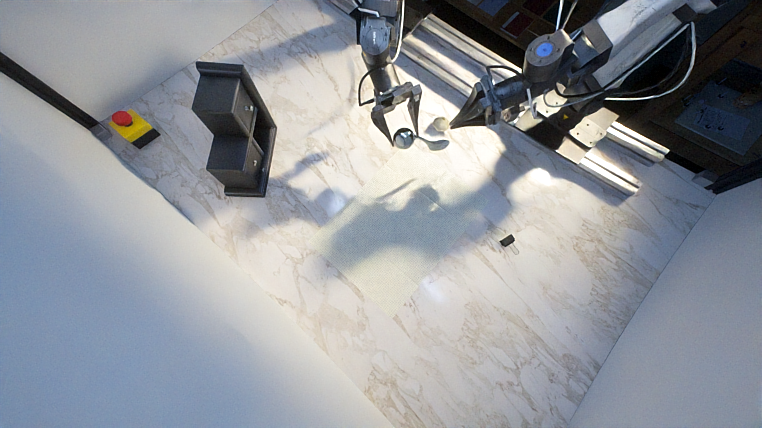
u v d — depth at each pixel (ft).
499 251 2.822
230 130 2.699
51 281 0.753
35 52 2.677
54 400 0.522
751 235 2.321
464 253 2.815
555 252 2.821
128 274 1.049
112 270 0.996
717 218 2.734
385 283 2.724
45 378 0.542
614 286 2.726
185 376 0.809
